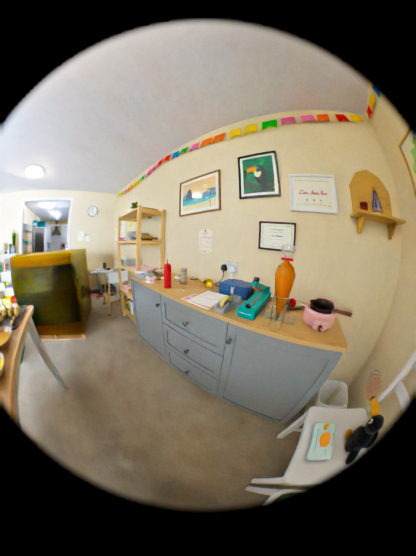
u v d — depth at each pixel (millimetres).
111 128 741
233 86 420
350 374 450
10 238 821
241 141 868
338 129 352
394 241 297
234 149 922
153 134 1010
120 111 560
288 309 663
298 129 560
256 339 521
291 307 646
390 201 262
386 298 352
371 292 442
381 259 386
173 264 1510
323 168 552
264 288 745
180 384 888
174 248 1476
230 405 689
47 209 2325
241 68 233
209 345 689
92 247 2540
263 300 678
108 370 851
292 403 391
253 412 526
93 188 2100
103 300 2265
